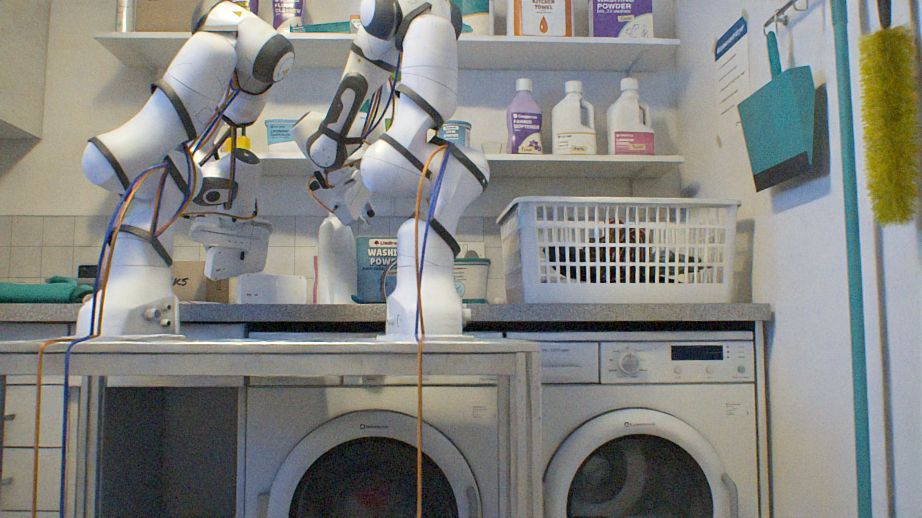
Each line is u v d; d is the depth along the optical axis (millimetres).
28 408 1599
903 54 1132
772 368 1673
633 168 2156
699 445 1608
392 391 1637
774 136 1525
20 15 2104
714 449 1655
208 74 1303
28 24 2148
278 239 2230
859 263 1237
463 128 2099
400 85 1352
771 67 1551
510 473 1506
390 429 1582
